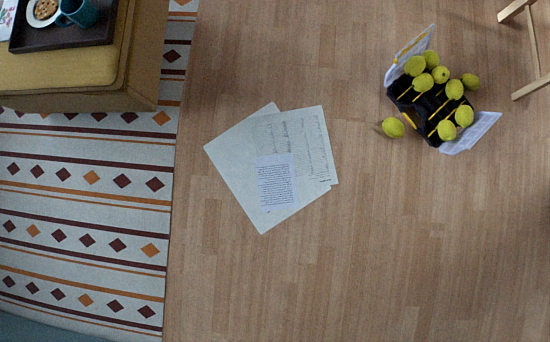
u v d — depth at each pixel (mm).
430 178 1286
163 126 1288
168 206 1278
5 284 1264
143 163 1283
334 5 1311
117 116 1290
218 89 1298
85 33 858
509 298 1268
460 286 1270
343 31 1307
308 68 1301
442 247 1276
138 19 971
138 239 1273
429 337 1263
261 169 1285
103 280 1266
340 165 1288
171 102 1292
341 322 1266
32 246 1271
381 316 1267
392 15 1310
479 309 1266
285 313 1268
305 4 1311
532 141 1292
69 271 1267
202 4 1311
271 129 1291
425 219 1280
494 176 1286
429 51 1185
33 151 1285
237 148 1289
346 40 1306
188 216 1281
